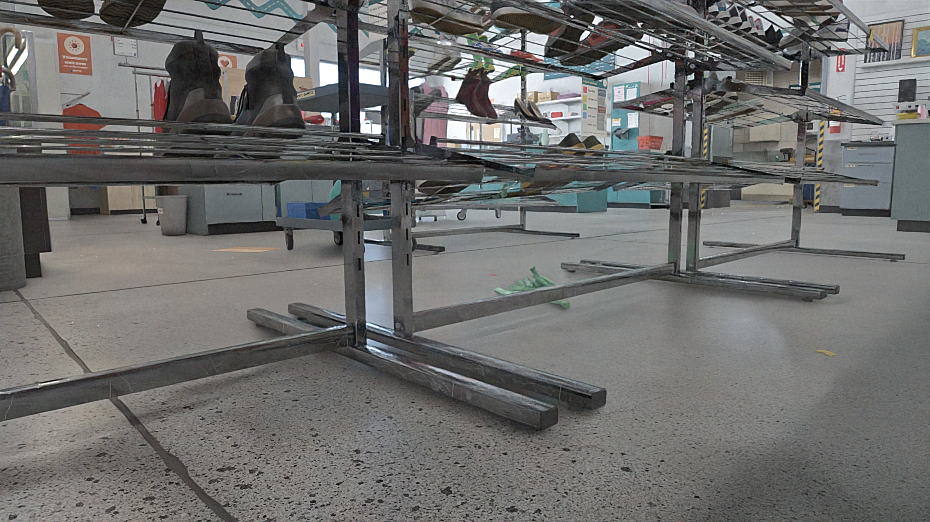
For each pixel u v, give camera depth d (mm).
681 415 868
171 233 4314
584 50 1911
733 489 650
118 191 8141
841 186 6700
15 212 1988
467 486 667
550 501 633
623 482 672
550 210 7843
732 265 2511
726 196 9044
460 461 728
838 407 886
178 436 800
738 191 14224
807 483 659
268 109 1051
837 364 1102
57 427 825
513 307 1425
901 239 3715
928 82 6513
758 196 13761
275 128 869
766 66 1734
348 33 1038
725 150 8872
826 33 2511
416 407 910
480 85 3441
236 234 4379
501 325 1447
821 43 2616
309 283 2099
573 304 1699
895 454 724
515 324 1457
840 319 1477
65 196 6911
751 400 924
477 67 3889
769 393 953
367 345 1129
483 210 8528
